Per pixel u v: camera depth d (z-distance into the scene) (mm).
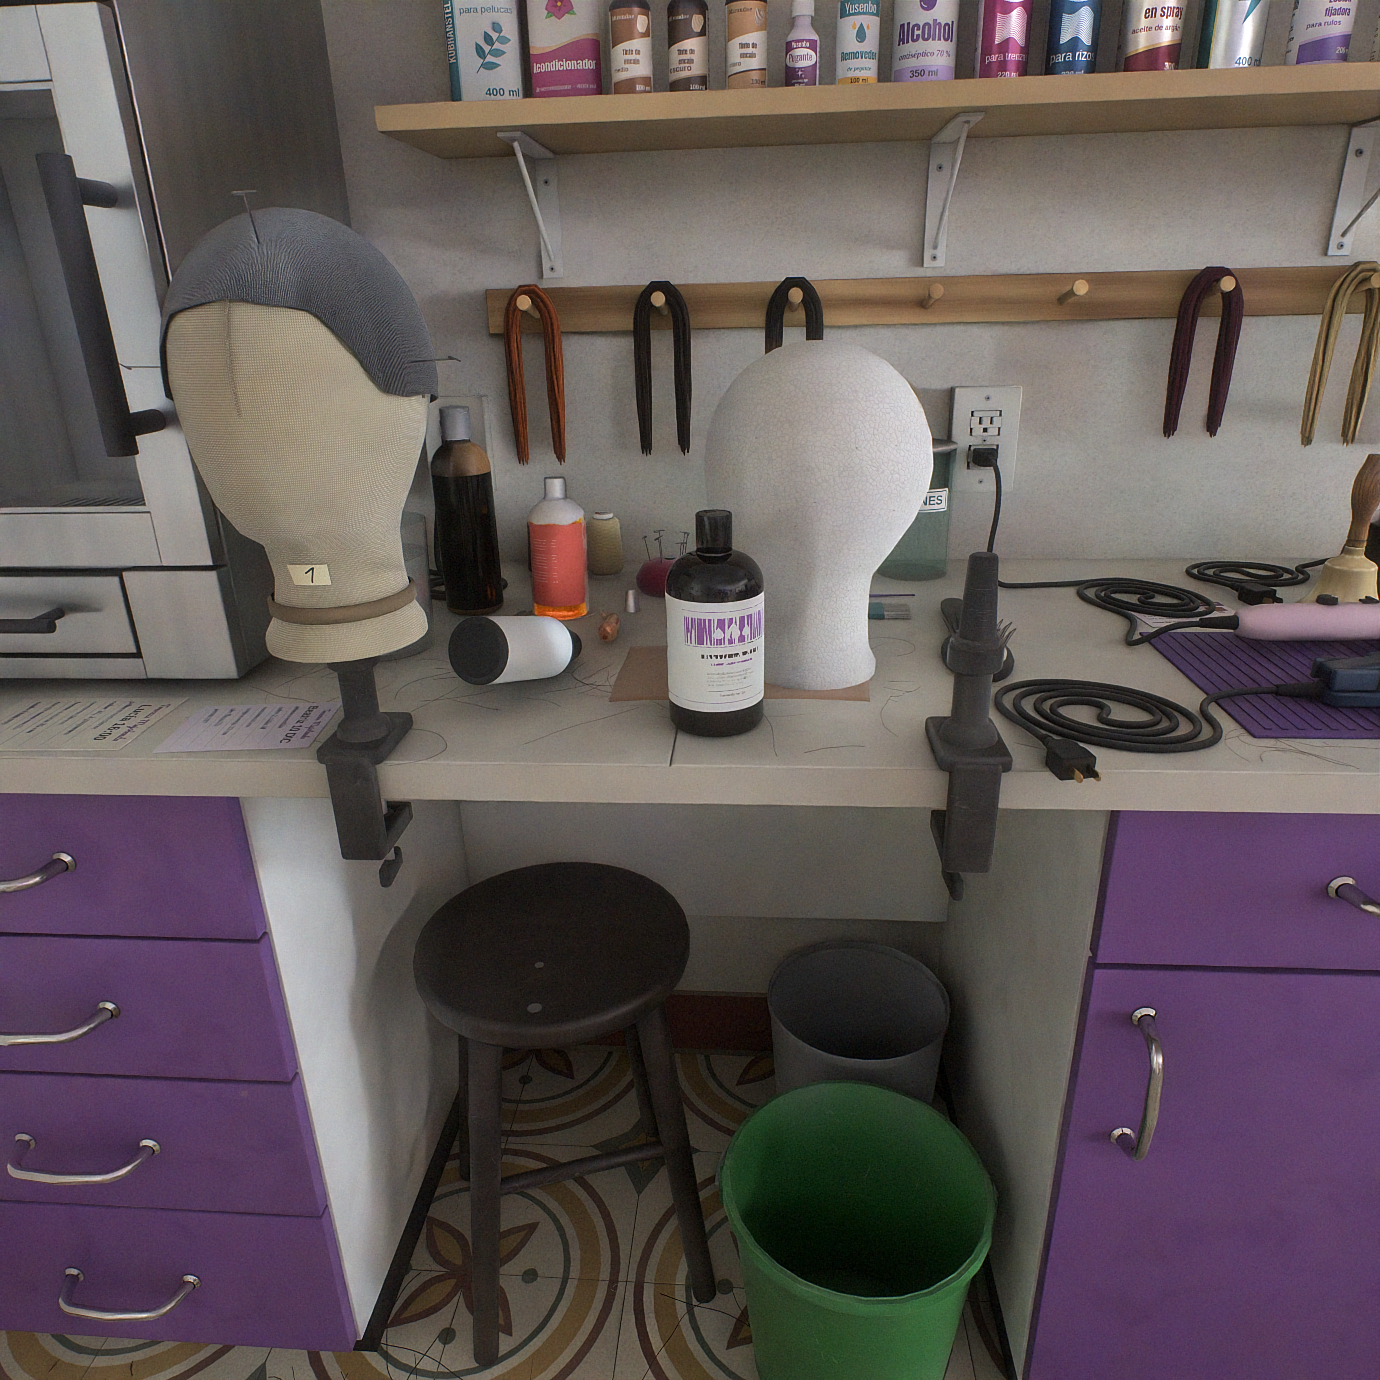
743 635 715
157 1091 907
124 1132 930
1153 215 1070
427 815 1243
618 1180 1322
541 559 1004
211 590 819
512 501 1245
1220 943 759
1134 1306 912
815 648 823
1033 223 1082
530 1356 1104
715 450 794
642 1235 1243
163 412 766
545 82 982
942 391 1155
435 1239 1246
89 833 804
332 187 1027
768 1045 1529
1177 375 1073
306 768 727
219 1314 1019
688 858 1376
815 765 696
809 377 738
